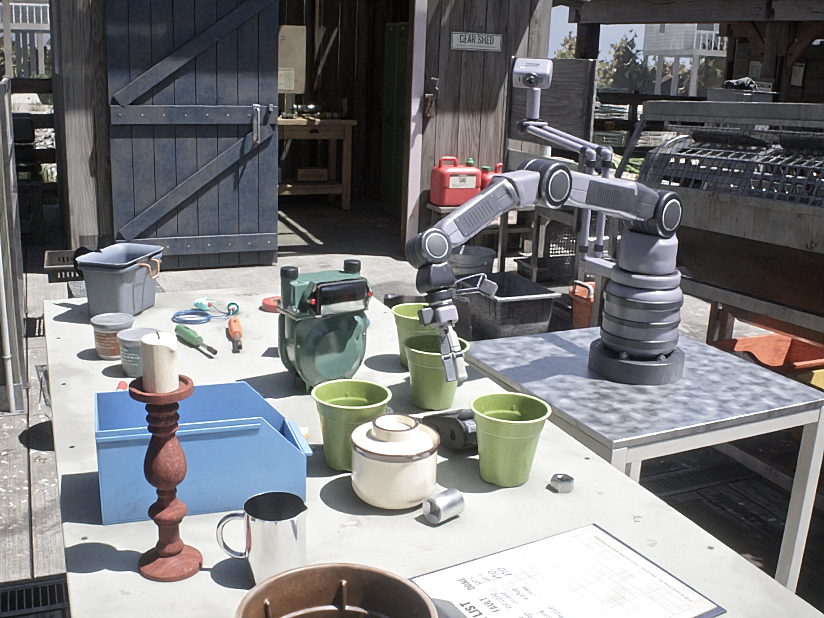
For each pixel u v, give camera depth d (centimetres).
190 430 111.9
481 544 111.5
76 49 548.7
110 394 121.1
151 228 593.1
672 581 103.6
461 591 100.4
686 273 666.9
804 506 183.8
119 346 171.7
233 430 113.9
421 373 151.7
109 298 194.3
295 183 875.2
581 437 161.6
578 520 118.4
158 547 101.8
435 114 658.8
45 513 282.5
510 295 522.5
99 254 201.9
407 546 110.4
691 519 297.1
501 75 671.6
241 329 189.3
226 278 594.6
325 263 649.5
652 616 96.7
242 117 595.6
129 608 94.9
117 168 573.7
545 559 107.6
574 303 445.9
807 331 361.2
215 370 169.2
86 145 567.0
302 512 99.3
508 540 112.7
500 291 525.1
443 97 657.7
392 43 826.5
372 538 111.9
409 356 152.3
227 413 127.6
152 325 195.4
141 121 570.0
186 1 562.6
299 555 100.1
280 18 873.1
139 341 160.9
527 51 676.0
